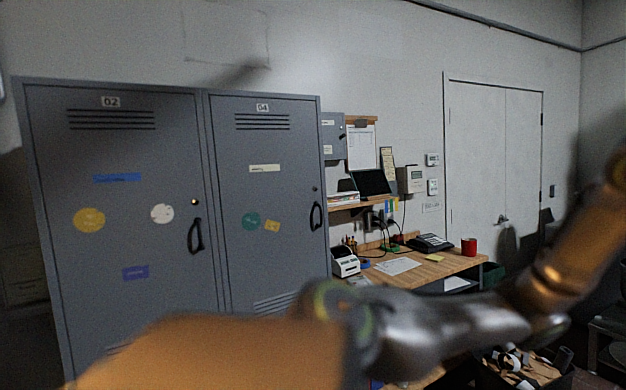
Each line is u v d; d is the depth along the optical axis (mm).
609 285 1950
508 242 2425
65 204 663
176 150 768
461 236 2106
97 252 698
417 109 1804
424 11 1779
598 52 2736
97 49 1017
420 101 1812
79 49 993
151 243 753
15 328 959
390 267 1364
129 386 151
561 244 388
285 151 920
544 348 1314
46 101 636
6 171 925
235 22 1238
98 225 695
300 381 146
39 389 999
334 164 1530
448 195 1983
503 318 407
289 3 1351
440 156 1937
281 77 1355
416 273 1275
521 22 2307
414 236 1842
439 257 1434
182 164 777
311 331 190
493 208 2284
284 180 925
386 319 306
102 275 706
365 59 1585
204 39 1183
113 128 698
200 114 791
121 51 1051
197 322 212
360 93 1583
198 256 812
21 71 927
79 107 663
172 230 775
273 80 1337
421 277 1228
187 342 187
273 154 901
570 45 2670
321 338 181
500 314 412
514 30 2224
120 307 729
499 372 1215
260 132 876
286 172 926
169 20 1118
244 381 149
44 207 647
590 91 2821
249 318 212
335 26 1479
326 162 1505
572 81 2806
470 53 2021
